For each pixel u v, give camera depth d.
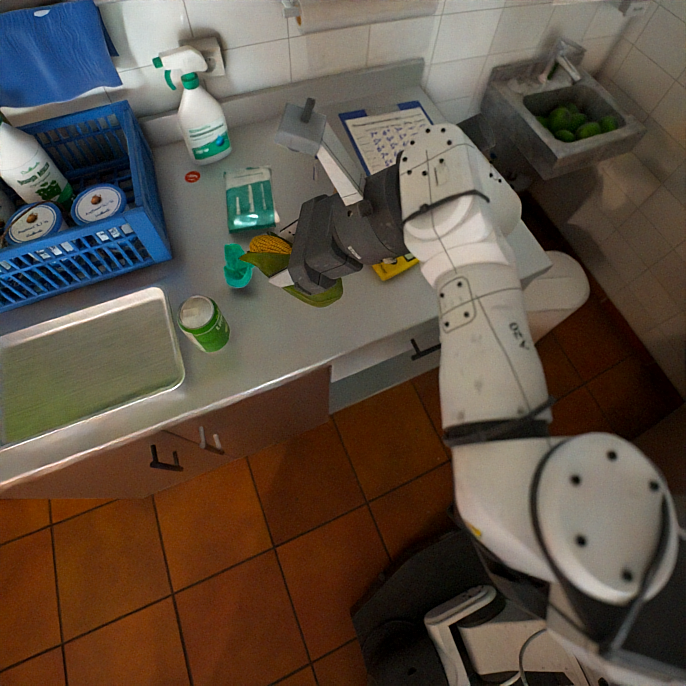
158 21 0.734
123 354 0.676
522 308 0.285
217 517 1.273
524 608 0.235
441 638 0.905
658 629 0.170
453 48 1.106
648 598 0.177
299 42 0.902
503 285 0.285
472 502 0.228
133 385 0.651
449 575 1.108
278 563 1.222
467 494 0.233
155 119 0.879
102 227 0.629
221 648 1.087
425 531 1.304
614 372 1.662
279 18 0.835
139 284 0.750
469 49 1.132
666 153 1.338
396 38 1.002
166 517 1.257
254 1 0.783
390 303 0.776
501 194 0.360
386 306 0.772
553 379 1.628
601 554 0.176
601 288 1.805
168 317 0.717
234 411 0.772
